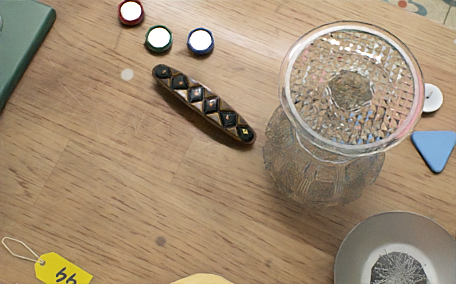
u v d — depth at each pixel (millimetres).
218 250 535
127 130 563
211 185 550
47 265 529
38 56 582
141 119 566
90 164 554
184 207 545
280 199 547
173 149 559
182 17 593
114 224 540
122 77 577
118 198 546
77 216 542
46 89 573
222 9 596
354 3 599
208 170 554
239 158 557
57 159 555
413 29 592
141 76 577
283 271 531
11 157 556
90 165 554
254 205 546
